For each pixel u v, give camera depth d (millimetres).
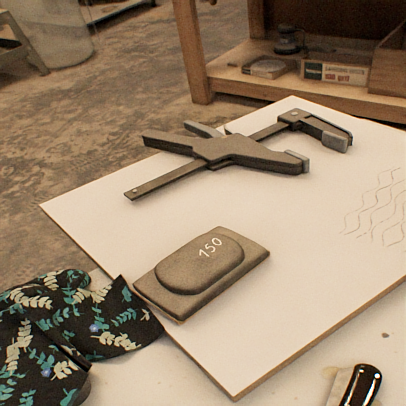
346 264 465
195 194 582
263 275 466
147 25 3297
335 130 630
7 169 1980
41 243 1582
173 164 640
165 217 553
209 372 389
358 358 403
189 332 422
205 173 615
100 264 503
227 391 375
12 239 1615
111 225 552
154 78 2560
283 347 400
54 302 428
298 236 504
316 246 489
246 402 383
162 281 435
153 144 669
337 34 2224
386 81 1763
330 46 2126
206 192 582
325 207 536
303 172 588
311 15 2221
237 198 566
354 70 1846
